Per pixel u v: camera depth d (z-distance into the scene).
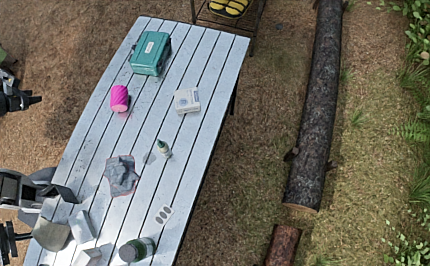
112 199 0.867
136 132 0.932
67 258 0.792
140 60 0.949
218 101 0.963
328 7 1.809
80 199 0.858
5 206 0.946
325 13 1.800
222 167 1.642
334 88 1.562
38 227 0.674
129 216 0.839
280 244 1.332
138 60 0.950
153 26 1.094
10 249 0.587
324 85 1.554
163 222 0.828
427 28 1.332
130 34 1.084
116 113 0.958
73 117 1.779
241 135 1.706
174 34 1.073
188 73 1.005
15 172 1.022
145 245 0.696
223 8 1.692
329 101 1.520
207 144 0.912
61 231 0.767
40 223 0.681
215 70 1.007
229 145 1.686
